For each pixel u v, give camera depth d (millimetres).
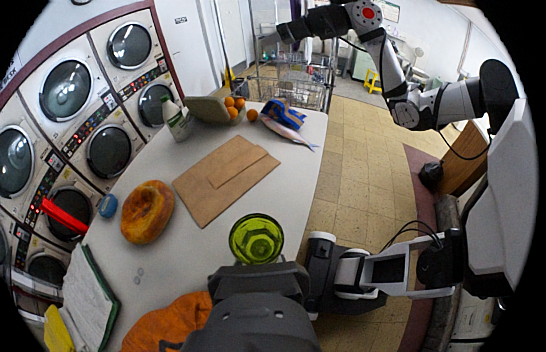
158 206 389
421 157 1506
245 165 492
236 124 627
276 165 487
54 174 664
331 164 1553
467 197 679
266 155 514
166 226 401
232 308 86
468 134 693
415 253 918
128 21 772
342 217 1228
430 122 231
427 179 1204
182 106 2161
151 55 1312
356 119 1981
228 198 435
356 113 2070
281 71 3214
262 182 461
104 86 960
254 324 69
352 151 1634
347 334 689
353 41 2456
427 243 275
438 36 1068
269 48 3389
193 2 1383
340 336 691
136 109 1462
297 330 68
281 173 474
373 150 1624
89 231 390
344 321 758
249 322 71
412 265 868
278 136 569
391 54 216
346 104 2225
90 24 403
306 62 1167
